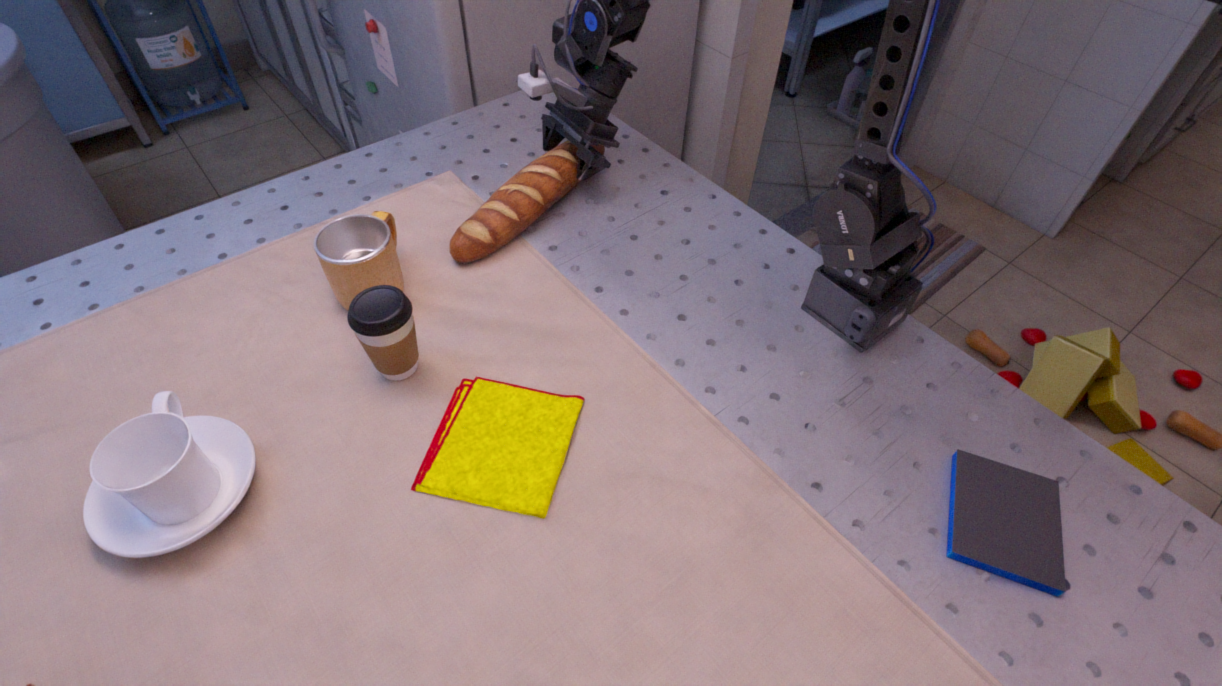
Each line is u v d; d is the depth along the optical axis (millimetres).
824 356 781
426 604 580
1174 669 557
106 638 556
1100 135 2054
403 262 875
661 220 946
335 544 615
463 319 808
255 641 557
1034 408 736
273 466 668
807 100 2928
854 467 682
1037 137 2201
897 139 643
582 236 918
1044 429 718
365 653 553
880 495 661
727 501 652
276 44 2560
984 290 2137
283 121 2729
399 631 565
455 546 616
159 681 536
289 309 814
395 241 856
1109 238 2326
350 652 553
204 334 784
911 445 701
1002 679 550
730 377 757
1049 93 2112
